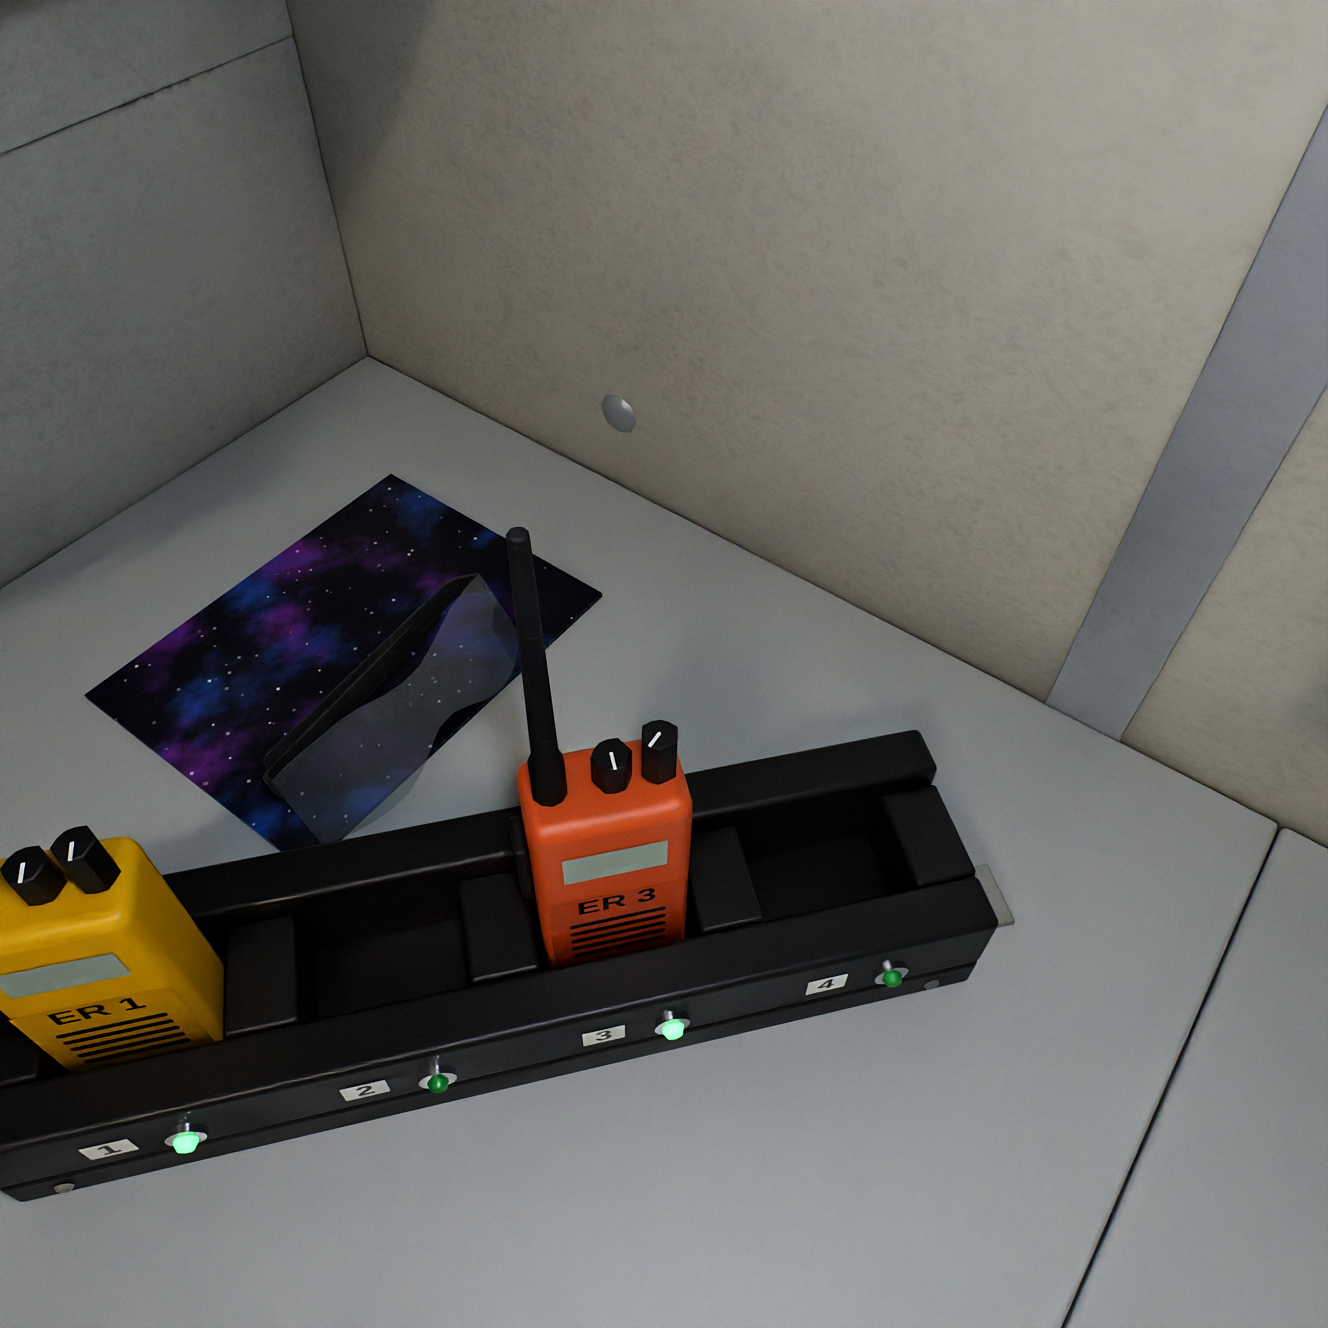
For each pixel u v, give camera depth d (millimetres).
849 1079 433
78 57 505
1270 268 365
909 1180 410
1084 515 474
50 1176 389
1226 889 490
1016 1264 392
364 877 415
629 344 581
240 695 548
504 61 512
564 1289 385
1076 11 354
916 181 425
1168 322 400
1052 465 468
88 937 326
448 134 565
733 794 442
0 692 551
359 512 635
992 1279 389
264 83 587
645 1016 403
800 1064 437
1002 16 369
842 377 508
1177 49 344
